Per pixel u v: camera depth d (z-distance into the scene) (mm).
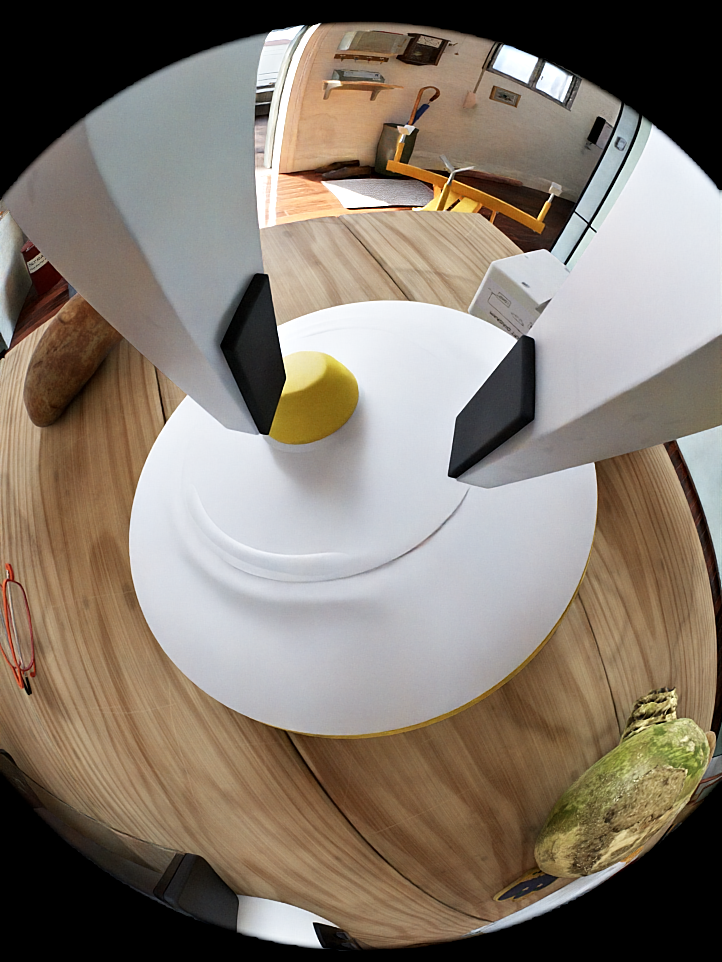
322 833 115
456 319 126
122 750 113
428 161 1814
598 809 72
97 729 113
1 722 75
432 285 238
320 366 86
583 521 88
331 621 79
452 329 119
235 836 105
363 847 113
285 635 80
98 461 162
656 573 190
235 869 90
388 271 240
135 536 112
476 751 142
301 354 90
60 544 144
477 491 87
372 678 76
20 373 169
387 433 91
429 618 78
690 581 194
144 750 117
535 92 859
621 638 171
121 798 96
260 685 80
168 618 92
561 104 909
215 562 88
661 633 176
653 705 128
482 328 124
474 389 100
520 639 78
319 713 76
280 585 82
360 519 84
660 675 165
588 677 161
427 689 75
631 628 174
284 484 89
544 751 143
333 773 131
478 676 76
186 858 70
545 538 84
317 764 132
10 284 807
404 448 90
